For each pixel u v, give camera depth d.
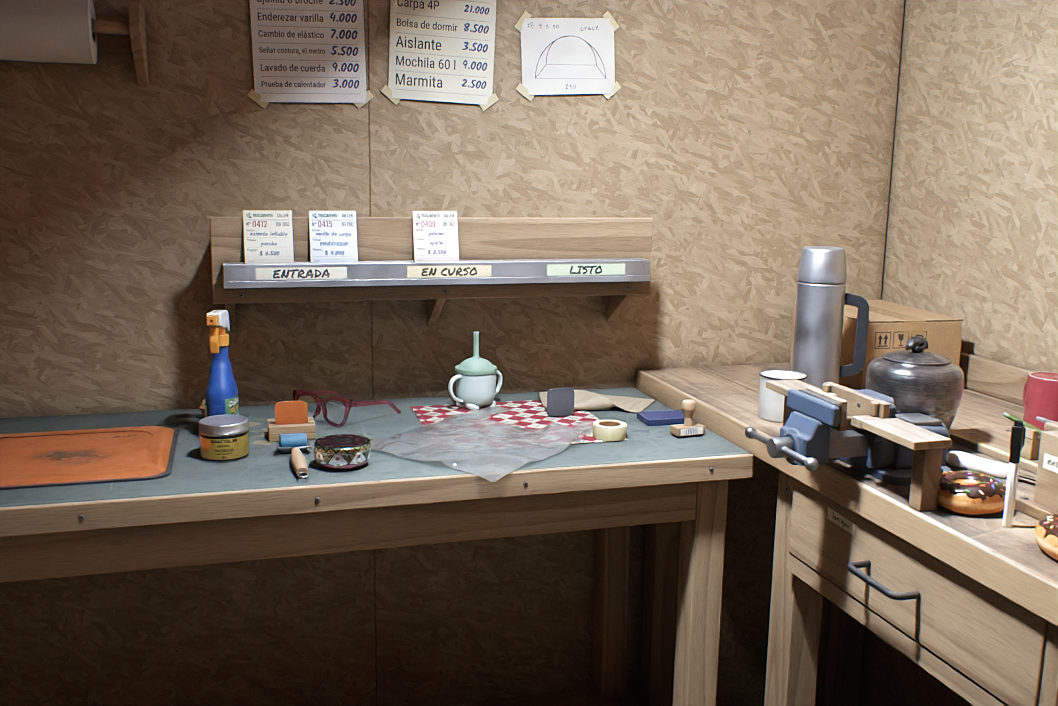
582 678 2.343
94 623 2.004
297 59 1.917
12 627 1.961
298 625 2.124
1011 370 1.967
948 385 1.567
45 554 1.455
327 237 1.843
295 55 1.915
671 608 2.284
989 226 2.038
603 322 2.197
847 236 2.331
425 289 1.922
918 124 2.236
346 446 1.589
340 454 1.578
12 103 1.798
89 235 1.873
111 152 1.859
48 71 1.805
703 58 2.153
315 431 1.772
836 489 1.498
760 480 2.383
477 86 2.022
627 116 2.128
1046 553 1.181
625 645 2.255
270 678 2.128
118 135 1.857
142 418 1.899
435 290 1.928
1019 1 1.939
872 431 1.376
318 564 2.113
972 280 2.090
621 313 2.205
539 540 2.248
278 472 1.584
